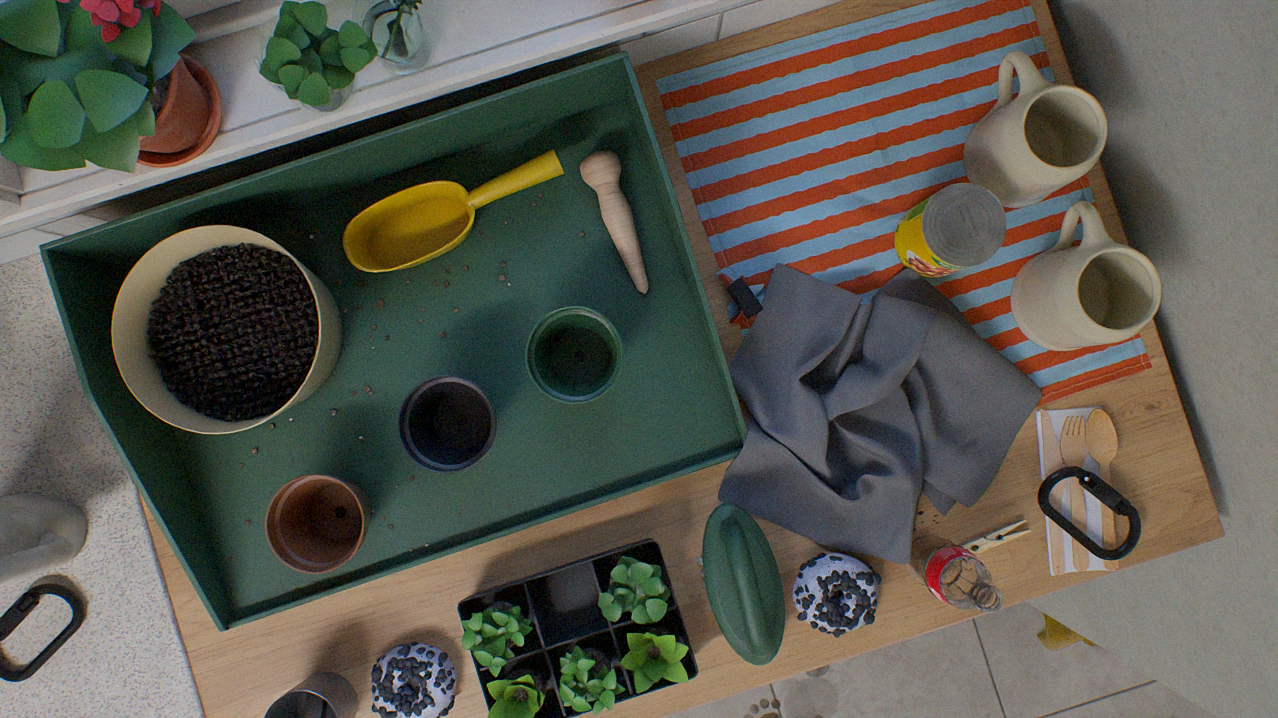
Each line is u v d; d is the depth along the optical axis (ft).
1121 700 6.170
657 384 3.228
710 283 3.257
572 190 3.249
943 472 3.171
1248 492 3.168
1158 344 3.255
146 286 2.948
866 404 3.086
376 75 2.780
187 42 2.262
